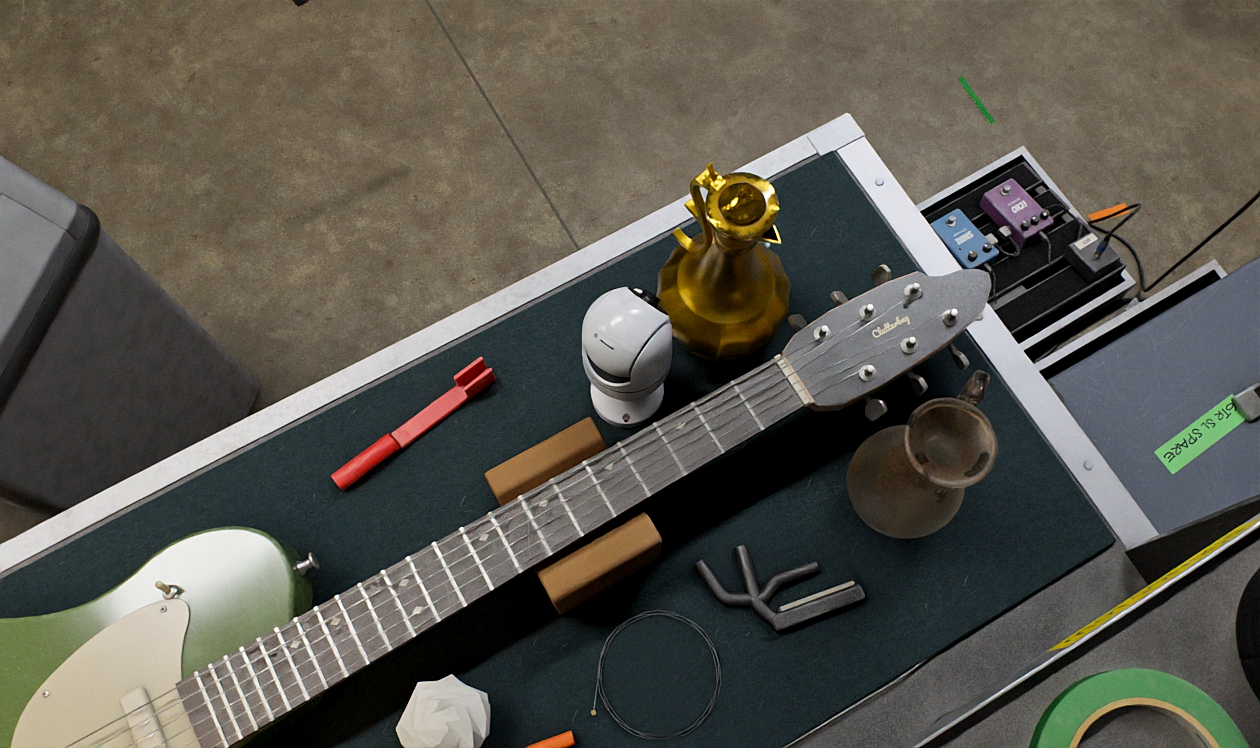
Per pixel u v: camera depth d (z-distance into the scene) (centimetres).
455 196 194.4
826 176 90.2
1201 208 194.5
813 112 200.8
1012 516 80.5
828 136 92.1
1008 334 86.1
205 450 82.4
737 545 79.6
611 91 202.2
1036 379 84.8
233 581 72.6
